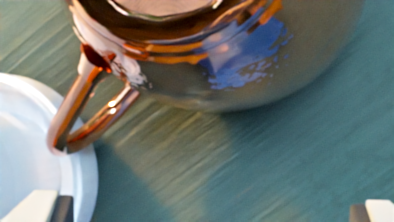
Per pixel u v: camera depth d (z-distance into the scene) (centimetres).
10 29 34.1
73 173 31.1
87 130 30.5
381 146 30.7
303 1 22.8
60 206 10.9
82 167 31.6
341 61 31.0
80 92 26.4
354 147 30.9
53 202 10.8
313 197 31.3
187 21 22.1
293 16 22.8
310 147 31.3
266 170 31.7
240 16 21.9
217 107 26.1
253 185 31.8
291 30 23.1
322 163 31.2
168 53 22.5
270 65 23.9
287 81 25.4
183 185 32.5
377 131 30.7
